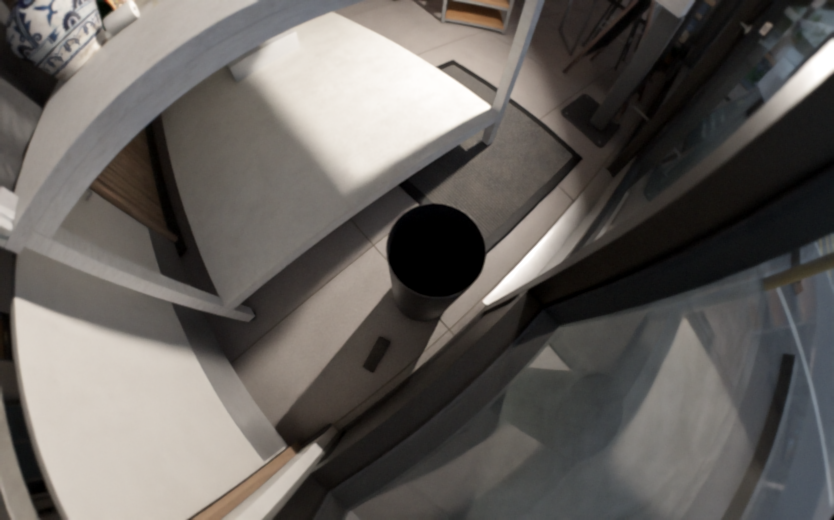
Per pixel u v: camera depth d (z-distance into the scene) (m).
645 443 0.779
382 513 0.739
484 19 1.592
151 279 0.457
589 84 1.477
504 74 0.852
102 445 0.192
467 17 1.590
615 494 0.707
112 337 0.363
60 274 0.279
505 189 1.154
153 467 0.256
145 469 0.238
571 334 0.964
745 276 1.035
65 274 0.294
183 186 0.899
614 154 1.268
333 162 0.920
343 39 1.194
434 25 1.625
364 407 0.882
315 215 0.855
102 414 0.231
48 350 0.184
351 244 1.072
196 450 0.386
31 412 0.104
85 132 0.172
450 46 1.522
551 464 0.794
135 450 0.248
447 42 1.540
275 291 1.008
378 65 1.104
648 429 0.802
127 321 0.440
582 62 1.576
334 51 1.153
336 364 0.929
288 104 1.023
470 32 1.605
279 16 0.274
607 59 1.650
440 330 0.974
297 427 0.846
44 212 0.167
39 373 0.148
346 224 1.099
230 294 0.769
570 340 0.956
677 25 0.542
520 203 1.134
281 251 0.816
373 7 1.741
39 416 0.114
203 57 0.248
